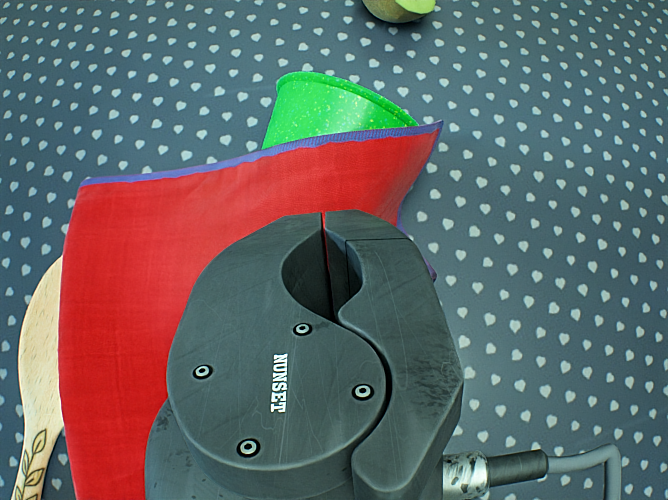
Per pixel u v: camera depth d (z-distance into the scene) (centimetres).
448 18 33.9
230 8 33.8
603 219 29.9
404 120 23.3
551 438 26.2
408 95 31.9
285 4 33.9
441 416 8.8
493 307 28.2
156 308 25.9
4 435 25.5
